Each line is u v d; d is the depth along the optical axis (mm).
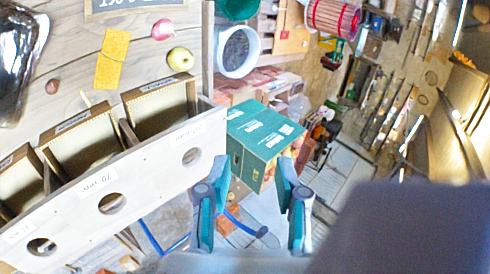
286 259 62
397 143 4505
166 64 431
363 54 3831
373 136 5074
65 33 217
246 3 1113
